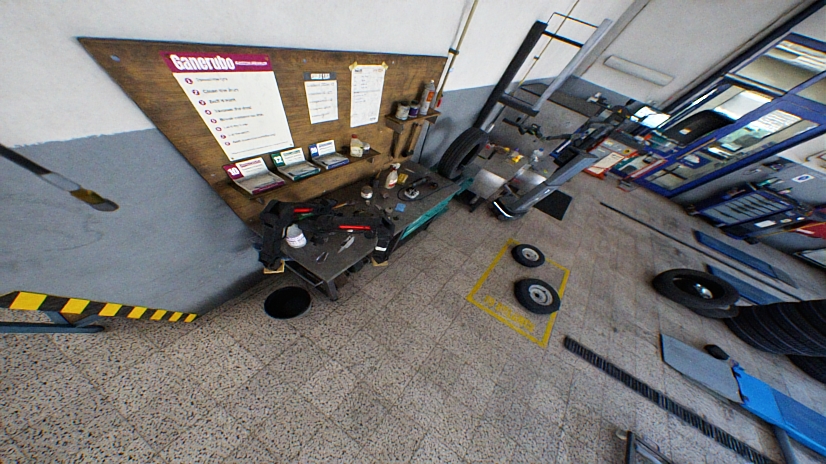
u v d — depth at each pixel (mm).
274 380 1364
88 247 692
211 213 918
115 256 773
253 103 686
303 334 1562
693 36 3365
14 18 361
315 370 1445
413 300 1929
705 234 4203
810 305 2267
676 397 1924
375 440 1297
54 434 1048
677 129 4012
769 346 2437
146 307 1066
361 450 1256
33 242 590
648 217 4152
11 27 365
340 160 1050
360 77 891
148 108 532
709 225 4601
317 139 983
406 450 1300
